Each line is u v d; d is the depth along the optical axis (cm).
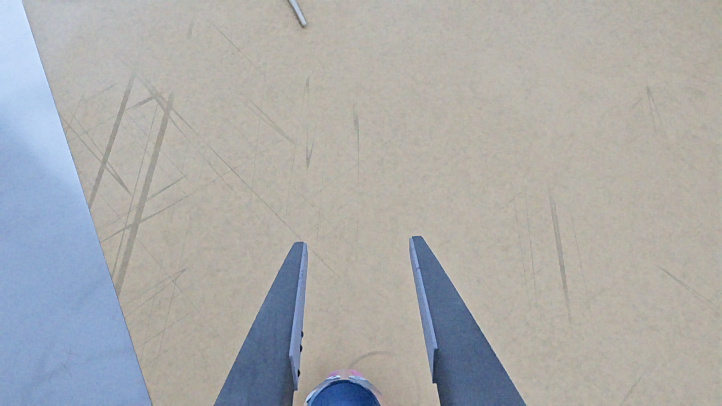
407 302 50.3
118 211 56.2
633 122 59.8
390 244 53.3
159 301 51.1
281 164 58.5
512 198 55.5
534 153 58.2
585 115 60.5
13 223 142.4
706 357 46.9
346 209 55.5
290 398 15.0
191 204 56.4
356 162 58.3
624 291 50.1
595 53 65.1
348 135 60.2
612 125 59.7
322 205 55.8
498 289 50.6
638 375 46.4
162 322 50.1
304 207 55.7
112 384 120.7
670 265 51.3
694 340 47.7
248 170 58.3
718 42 65.4
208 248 53.8
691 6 68.6
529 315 49.3
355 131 60.4
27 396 120.0
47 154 153.3
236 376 14.5
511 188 56.1
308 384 46.9
